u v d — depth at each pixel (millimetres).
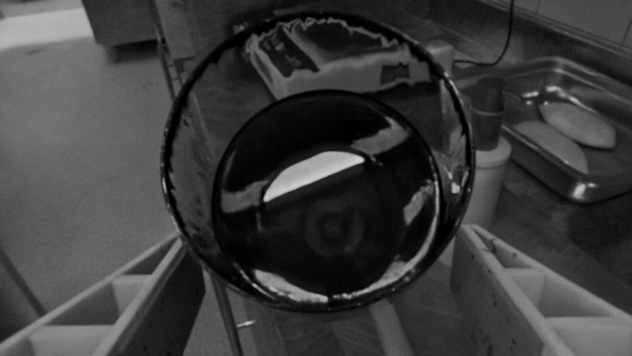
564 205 568
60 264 1722
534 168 600
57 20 4370
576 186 542
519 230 514
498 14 945
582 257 478
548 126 665
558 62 787
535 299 80
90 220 1926
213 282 640
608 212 555
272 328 455
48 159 2333
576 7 799
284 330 435
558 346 59
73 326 66
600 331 64
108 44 3281
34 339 64
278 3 1016
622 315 65
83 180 2168
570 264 470
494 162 384
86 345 64
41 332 65
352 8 951
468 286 91
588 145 675
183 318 88
